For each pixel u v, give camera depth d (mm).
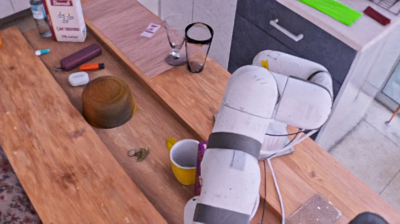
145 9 1386
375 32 1273
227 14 1746
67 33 1259
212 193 473
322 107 571
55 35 1267
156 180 925
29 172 877
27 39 1290
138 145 997
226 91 532
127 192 859
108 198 845
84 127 985
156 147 995
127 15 1354
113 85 1036
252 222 859
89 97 1001
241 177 470
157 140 1012
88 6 1387
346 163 1948
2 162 1368
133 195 855
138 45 1234
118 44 1233
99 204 833
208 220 466
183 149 909
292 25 1449
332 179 910
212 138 531
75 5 1168
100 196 847
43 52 1230
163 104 1085
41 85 1085
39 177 870
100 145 947
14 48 1199
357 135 2088
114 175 889
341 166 939
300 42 1459
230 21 1754
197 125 1011
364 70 1421
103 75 1177
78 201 834
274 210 855
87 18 1332
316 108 569
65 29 1245
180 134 1030
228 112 516
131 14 1359
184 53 1217
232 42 1824
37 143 939
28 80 1097
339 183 903
